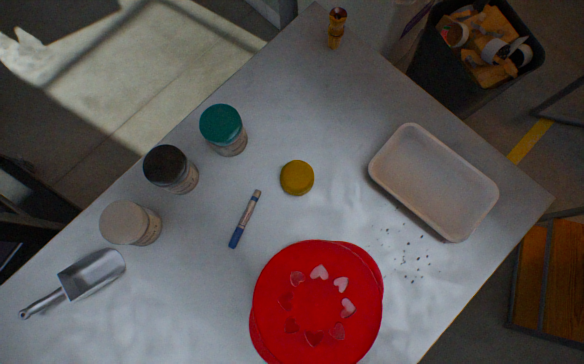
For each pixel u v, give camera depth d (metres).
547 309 1.283
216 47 1.815
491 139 1.688
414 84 0.818
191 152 0.790
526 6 1.841
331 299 0.715
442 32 1.272
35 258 0.744
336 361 0.690
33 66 1.807
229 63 1.794
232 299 0.721
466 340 1.497
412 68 1.538
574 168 1.651
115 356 0.700
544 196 0.757
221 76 1.779
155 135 1.716
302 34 0.850
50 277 0.735
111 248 0.740
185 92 1.763
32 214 1.443
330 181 0.771
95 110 1.749
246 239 0.746
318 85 0.821
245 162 0.783
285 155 0.785
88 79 1.786
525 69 1.316
